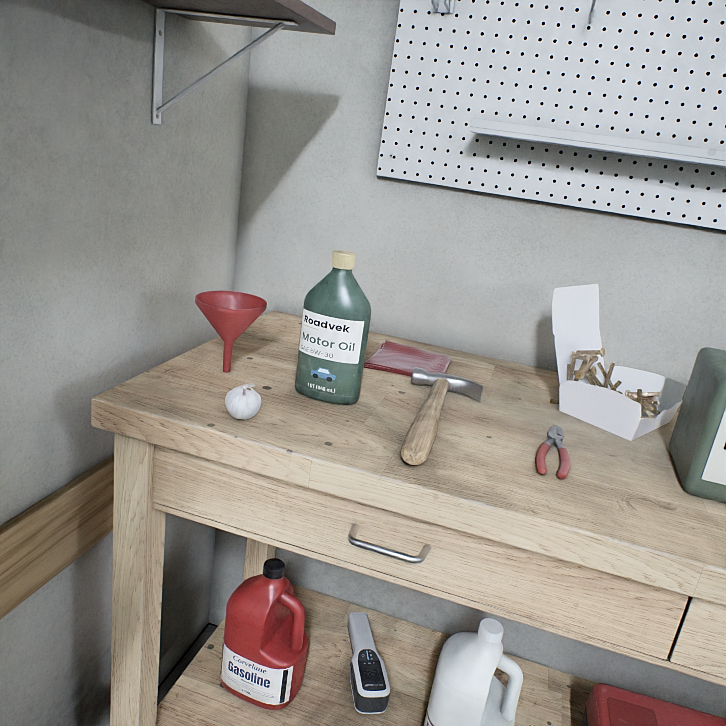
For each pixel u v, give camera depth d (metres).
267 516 0.910
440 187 1.269
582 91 1.133
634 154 1.078
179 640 1.601
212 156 1.254
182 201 1.188
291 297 1.426
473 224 1.270
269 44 1.291
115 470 0.946
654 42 1.083
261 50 1.299
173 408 0.897
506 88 1.167
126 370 1.136
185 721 1.178
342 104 1.281
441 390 1.043
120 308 1.081
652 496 0.843
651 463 0.941
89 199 0.953
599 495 0.826
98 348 1.049
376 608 1.585
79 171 0.921
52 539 1.013
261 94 1.323
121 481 0.948
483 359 1.307
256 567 1.557
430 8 1.168
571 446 0.959
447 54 1.181
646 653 0.799
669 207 1.143
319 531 0.891
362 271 1.362
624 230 1.194
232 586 1.699
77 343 0.997
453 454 0.880
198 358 1.093
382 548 0.827
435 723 1.108
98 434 1.099
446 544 0.839
